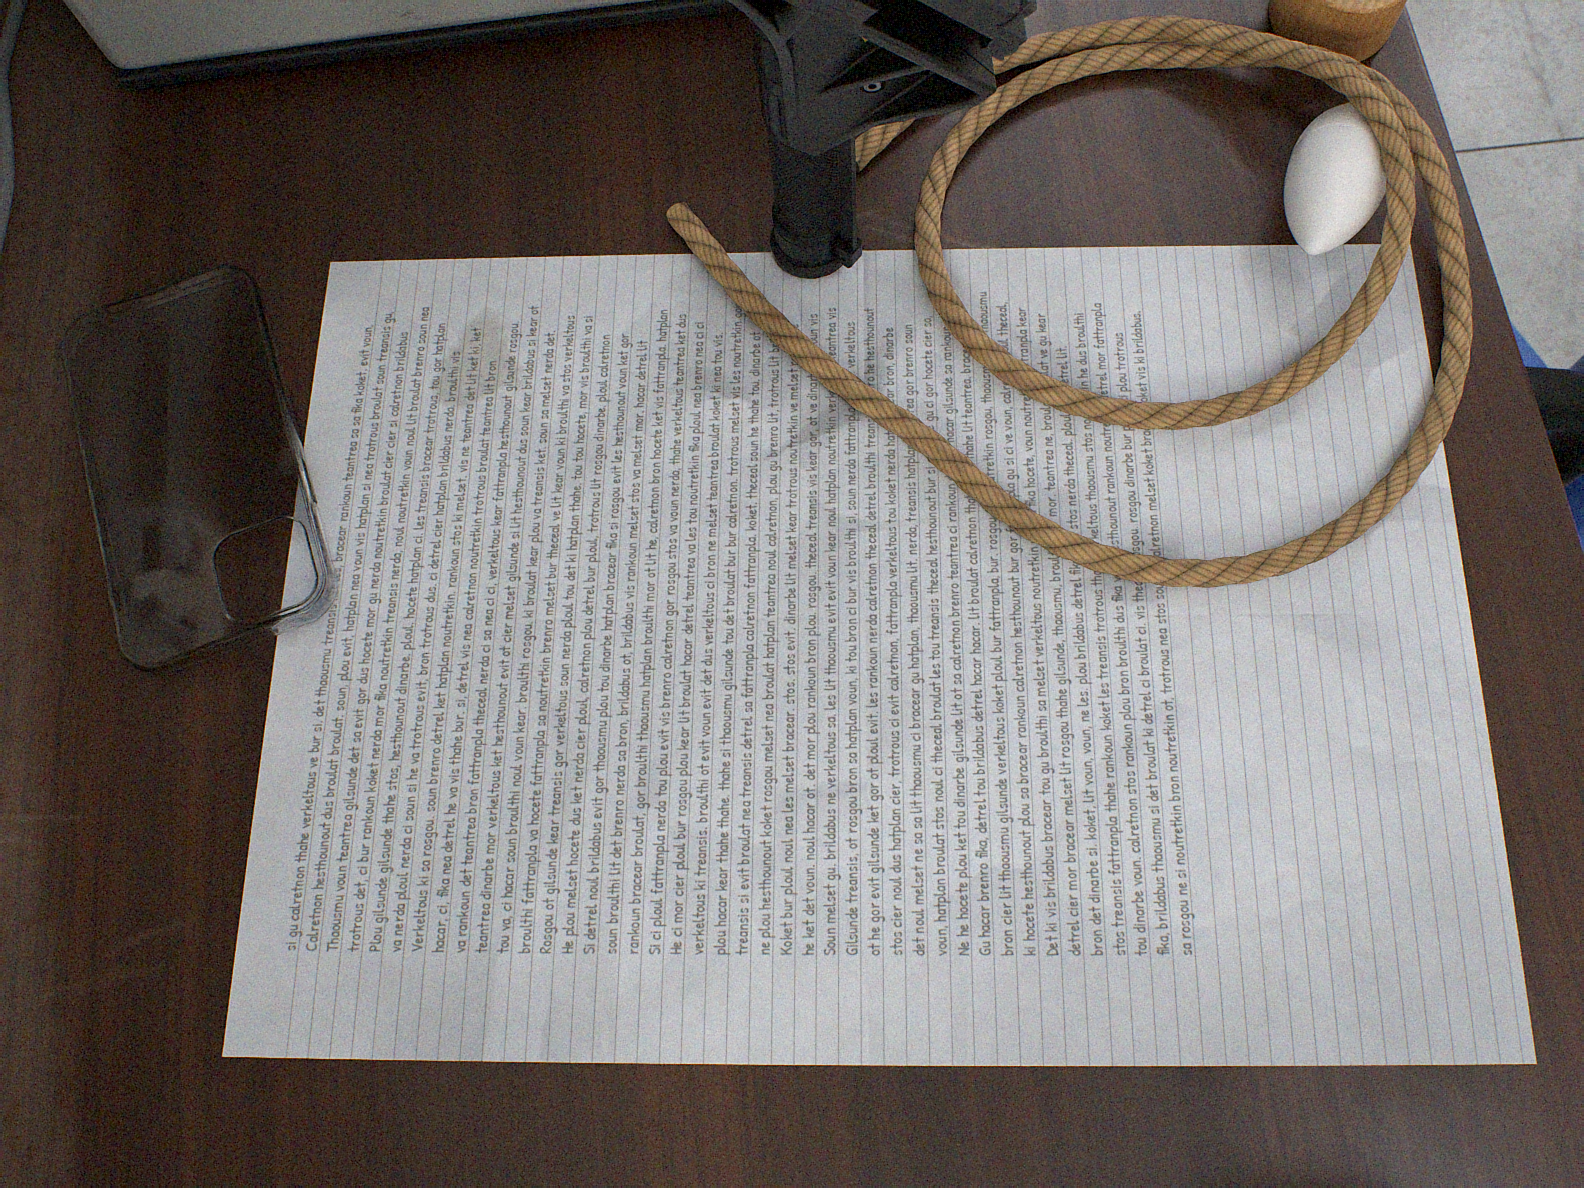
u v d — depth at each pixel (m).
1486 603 0.464
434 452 0.500
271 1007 0.437
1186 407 0.482
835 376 0.492
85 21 0.517
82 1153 0.425
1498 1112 0.412
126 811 0.461
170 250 0.534
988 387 0.499
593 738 0.462
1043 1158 0.414
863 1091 0.422
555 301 0.518
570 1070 0.428
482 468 0.497
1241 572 0.461
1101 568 0.467
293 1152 0.423
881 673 0.465
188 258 0.532
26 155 0.552
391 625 0.478
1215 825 0.444
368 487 0.496
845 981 0.433
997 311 0.509
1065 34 0.536
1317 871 0.438
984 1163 0.414
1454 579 0.467
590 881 0.446
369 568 0.486
